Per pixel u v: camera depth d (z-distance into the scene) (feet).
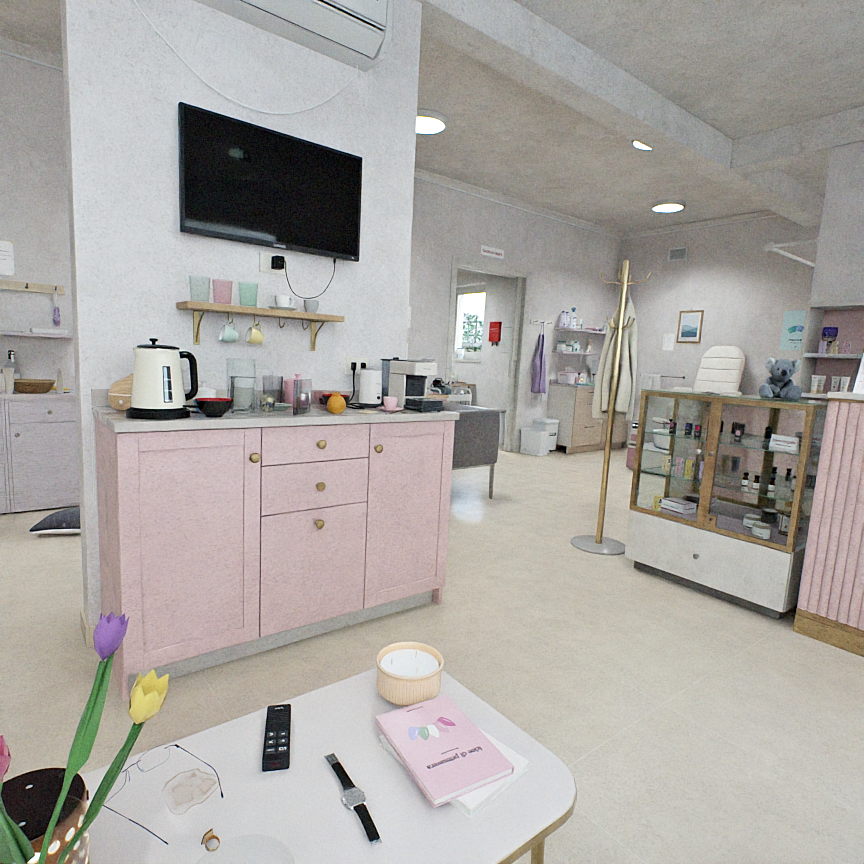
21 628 6.926
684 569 9.207
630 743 5.399
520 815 2.780
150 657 5.677
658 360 23.611
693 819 4.524
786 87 11.352
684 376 22.734
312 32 6.883
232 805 2.748
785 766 5.194
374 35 7.100
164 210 6.446
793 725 5.810
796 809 4.685
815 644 7.597
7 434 11.089
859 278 12.198
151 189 6.334
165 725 5.306
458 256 19.135
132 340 6.433
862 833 4.473
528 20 9.311
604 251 24.140
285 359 7.617
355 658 6.645
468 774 2.904
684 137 12.671
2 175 11.469
